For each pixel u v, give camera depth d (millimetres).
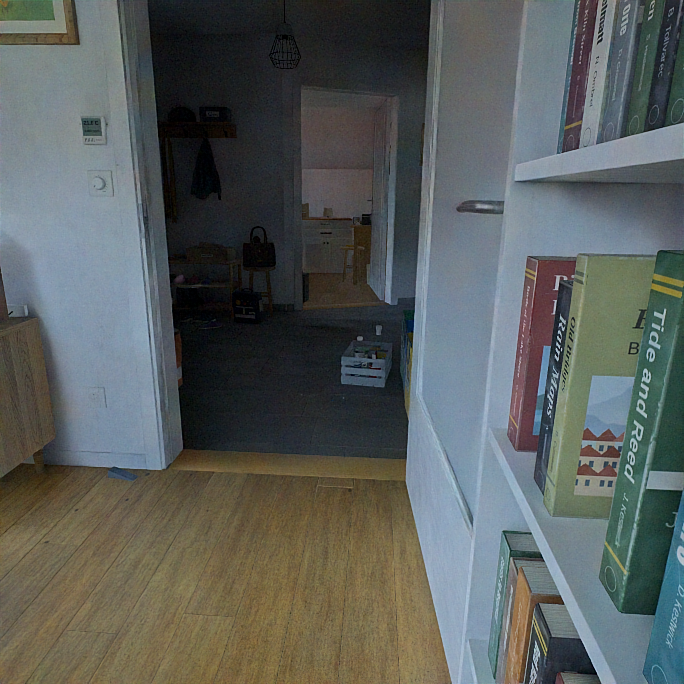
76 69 1612
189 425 2366
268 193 4528
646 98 326
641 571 338
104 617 1281
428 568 1405
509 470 537
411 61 4589
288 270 4717
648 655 297
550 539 423
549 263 513
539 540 437
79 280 1802
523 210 562
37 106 1651
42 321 1854
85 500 1772
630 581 341
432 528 1353
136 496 1799
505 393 621
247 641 1217
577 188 552
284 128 4377
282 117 4348
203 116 4209
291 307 4811
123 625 1258
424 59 4627
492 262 904
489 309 918
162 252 1864
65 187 1716
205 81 4314
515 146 545
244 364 3244
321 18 3816
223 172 4506
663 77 304
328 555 1515
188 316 4343
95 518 1673
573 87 435
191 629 1249
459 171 1166
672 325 295
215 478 1922
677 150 253
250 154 4449
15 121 1669
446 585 1172
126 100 1613
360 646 1208
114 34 1563
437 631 1253
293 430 2329
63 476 1921
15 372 1723
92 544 1548
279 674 1134
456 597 1073
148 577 1417
